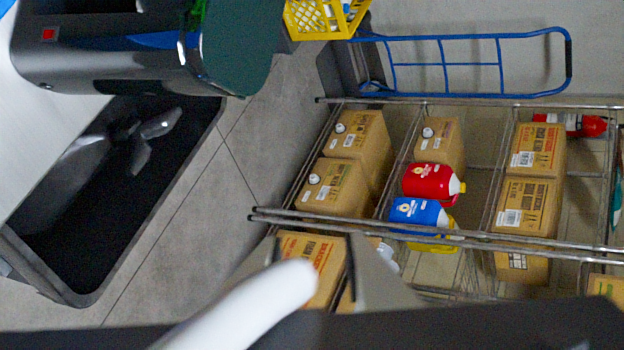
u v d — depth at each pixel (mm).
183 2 506
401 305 136
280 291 87
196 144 1153
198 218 2310
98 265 995
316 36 2482
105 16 540
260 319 80
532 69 3218
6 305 1599
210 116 1205
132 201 1086
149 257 2084
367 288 148
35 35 580
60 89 626
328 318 93
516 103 2623
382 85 3351
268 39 567
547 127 2557
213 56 503
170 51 503
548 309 91
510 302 94
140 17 520
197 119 1210
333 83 3244
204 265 2360
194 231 2294
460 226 2831
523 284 2517
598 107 2475
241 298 80
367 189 2830
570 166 2894
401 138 3390
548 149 2472
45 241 1074
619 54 2961
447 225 2422
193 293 2309
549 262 2324
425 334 86
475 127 3281
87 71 561
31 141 629
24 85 617
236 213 2531
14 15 601
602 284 1948
